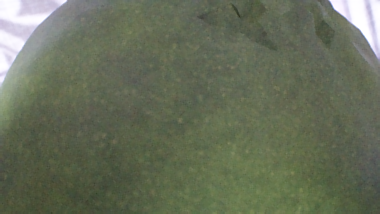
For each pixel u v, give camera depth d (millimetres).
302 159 87
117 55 89
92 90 89
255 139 86
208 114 86
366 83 95
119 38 90
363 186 92
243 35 91
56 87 92
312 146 88
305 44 92
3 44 296
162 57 87
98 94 88
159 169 86
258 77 87
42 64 96
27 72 98
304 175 87
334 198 89
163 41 88
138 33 90
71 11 100
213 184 86
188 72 87
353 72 95
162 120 86
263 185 86
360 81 95
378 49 300
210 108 86
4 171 97
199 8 90
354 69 95
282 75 88
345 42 97
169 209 86
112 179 87
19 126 95
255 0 92
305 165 87
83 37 94
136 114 86
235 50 89
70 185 88
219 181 86
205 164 86
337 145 89
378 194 94
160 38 88
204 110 86
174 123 86
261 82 87
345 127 90
